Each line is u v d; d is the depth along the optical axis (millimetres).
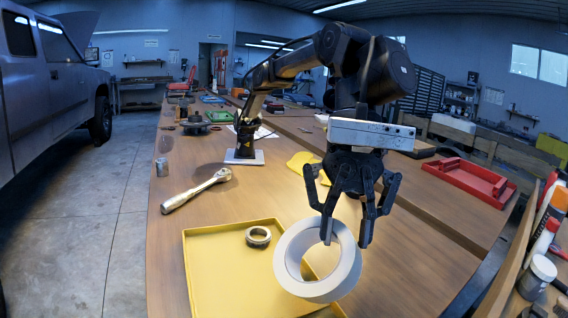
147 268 329
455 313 927
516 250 254
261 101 687
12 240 1013
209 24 6164
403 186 714
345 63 289
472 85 3875
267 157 881
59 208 1557
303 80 10462
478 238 427
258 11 6599
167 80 5646
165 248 383
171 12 5571
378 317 271
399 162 948
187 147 915
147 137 3743
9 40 3445
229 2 6137
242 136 787
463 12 3788
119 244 1368
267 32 6982
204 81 9648
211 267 354
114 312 876
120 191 2025
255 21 6689
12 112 907
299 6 6690
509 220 1814
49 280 886
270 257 392
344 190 275
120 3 4829
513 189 699
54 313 711
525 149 2162
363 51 255
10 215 1235
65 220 1440
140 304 975
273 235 452
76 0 4169
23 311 608
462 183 699
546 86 2384
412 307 279
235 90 2673
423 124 2553
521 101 3011
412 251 410
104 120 3353
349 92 282
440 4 3928
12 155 928
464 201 616
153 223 445
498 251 1372
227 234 442
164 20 5578
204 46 9746
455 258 374
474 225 482
